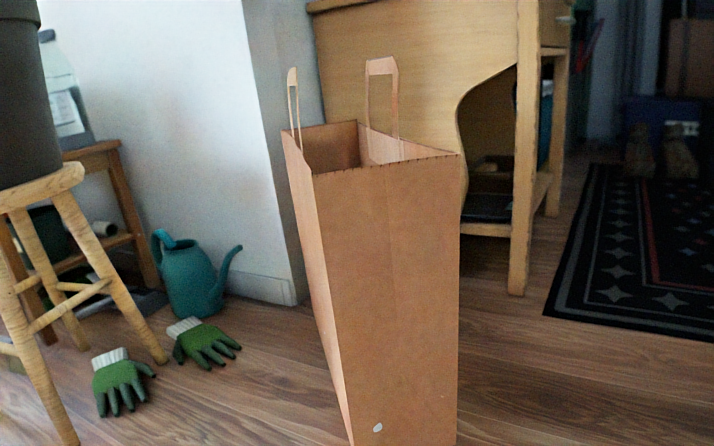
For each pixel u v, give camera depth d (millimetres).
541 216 1329
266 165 838
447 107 818
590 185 1557
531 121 746
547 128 1524
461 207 899
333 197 402
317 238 500
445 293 472
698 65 1625
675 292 842
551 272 992
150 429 672
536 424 595
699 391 599
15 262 858
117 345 918
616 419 580
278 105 826
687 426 546
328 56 892
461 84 785
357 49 854
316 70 928
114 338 947
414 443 563
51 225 943
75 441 641
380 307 465
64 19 960
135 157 1049
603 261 1002
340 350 474
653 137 1736
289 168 781
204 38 779
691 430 539
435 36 768
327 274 430
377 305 463
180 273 928
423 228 434
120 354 846
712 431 530
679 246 1028
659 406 588
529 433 582
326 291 503
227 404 709
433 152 448
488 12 704
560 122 1171
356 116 924
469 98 1279
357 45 850
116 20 872
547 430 582
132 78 928
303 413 671
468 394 666
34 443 661
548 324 808
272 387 736
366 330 474
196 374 793
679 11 1766
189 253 933
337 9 835
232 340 849
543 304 873
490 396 657
